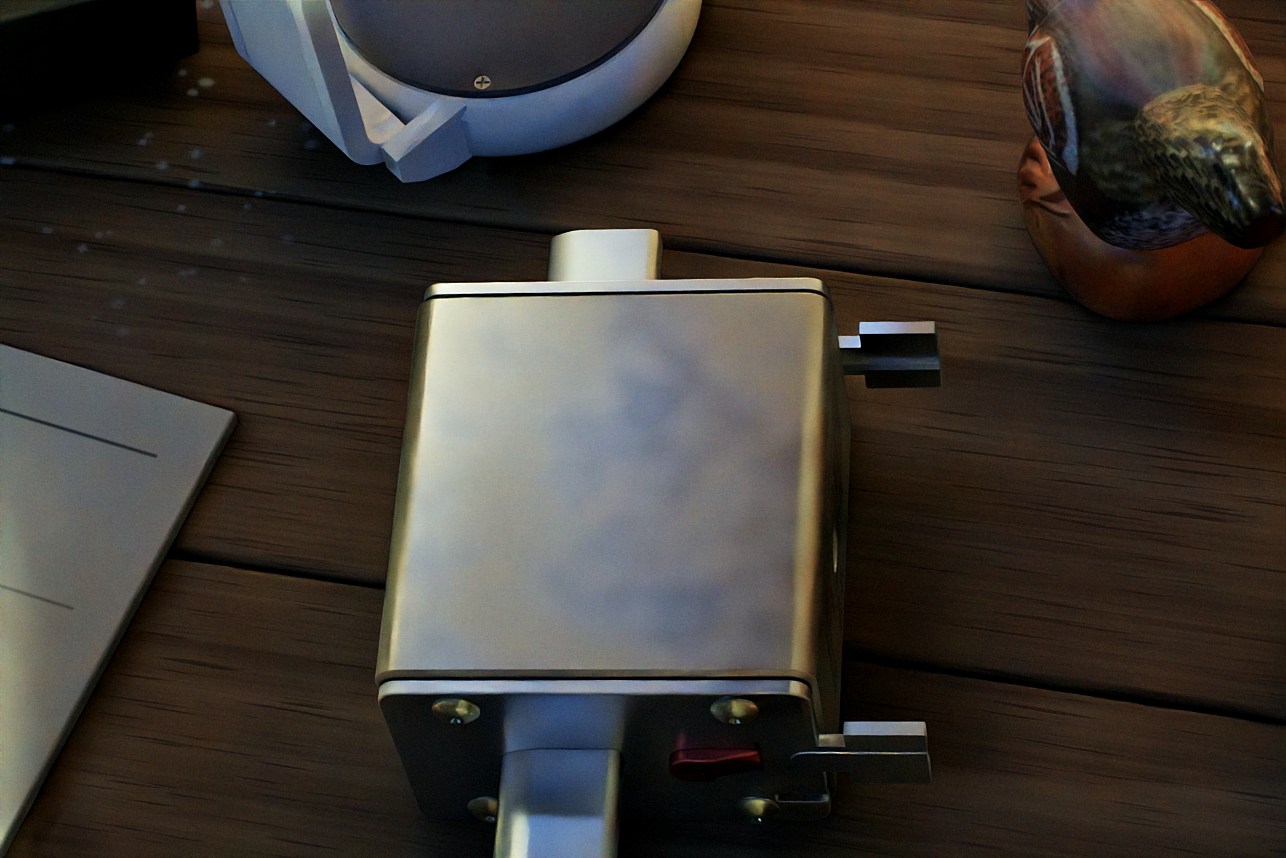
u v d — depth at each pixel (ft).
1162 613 1.330
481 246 1.451
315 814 1.328
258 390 1.427
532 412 1.290
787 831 1.303
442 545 1.265
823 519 1.262
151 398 1.423
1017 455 1.372
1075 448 1.371
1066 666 1.324
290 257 1.459
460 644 1.244
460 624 1.248
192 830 1.330
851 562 1.357
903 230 1.432
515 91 1.435
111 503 1.399
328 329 1.439
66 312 1.458
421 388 1.301
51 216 1.484
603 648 1.237
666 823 1.310
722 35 1.493
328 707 1.351
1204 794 1.292
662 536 1.257
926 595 1.346
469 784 1.293
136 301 1.457
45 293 1.464
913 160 1.449
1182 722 1.307
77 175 1.494
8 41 1.461
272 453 1.411
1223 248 1.362
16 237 1.480
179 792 1.339
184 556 1.395
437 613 1.251
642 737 1.255
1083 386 1.385
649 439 1.278
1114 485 1.361
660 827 1.309
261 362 1.434
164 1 1.474
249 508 1.399
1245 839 1.281
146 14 1.477
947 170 1.445
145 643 1.374
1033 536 1.353
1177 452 1.365
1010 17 1.481
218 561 1.392
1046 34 1.335
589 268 1.371
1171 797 1.293
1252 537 1.343
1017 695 1.321
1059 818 1.293
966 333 1.404
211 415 1.415
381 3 1.463
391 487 1.397
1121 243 1.340
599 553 1.256
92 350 1.447
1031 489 1.364
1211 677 1.315
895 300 1.415
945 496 1.367
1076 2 1.333
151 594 1.385
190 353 1.440
